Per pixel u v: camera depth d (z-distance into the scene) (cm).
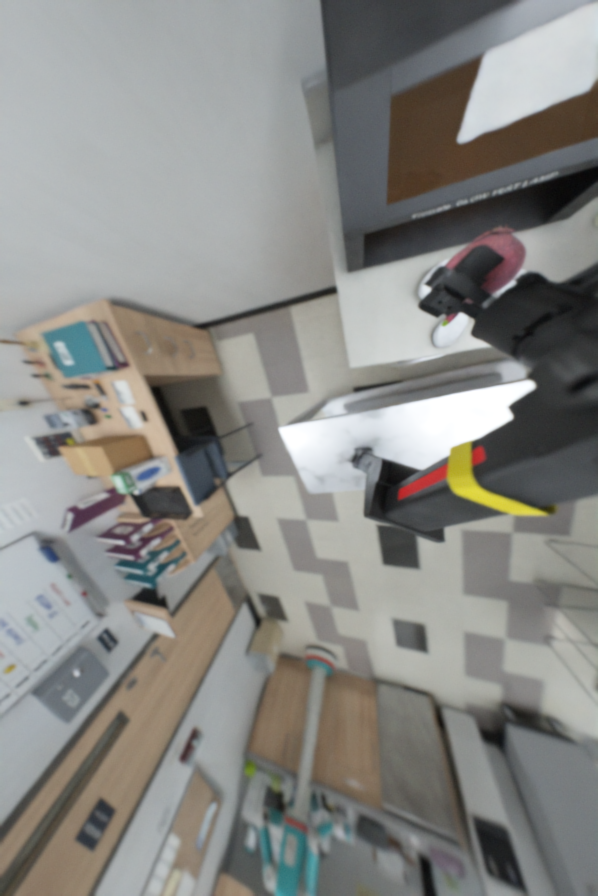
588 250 41.3
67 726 113.3
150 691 151.1
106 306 93.1
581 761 179.5
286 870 152.4
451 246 45.4
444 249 46.7
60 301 95.6
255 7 29.2
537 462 11.4
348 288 53.9
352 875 179.7
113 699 131.7
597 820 156.6
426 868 172.7
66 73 32.4
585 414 9.5
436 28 22.3
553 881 163.6
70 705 109.3
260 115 40.8
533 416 12.0
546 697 199.1
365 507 27.0
